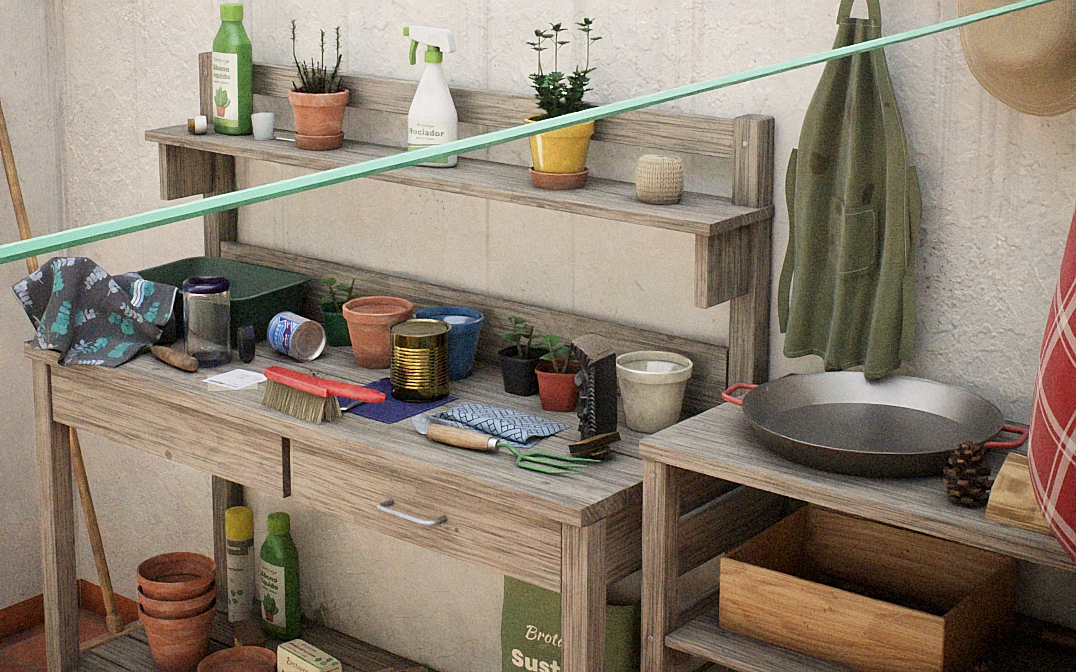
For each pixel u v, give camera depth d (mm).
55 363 3371
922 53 2696
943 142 2694
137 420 3269
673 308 3057
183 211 435
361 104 3405
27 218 3927
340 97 3357
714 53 2933
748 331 2899
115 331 3378
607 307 3149
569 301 3202
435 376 3053
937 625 2442
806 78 2829
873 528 2764
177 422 3195
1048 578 2681
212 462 3147
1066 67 2452
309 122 3358
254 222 3715
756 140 2840
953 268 2712
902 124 2659
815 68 2817
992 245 2666
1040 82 2476
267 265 3625
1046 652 2585
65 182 4113
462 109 3243
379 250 3491
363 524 2917
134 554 4138
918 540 2721
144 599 3499
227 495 3811
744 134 2853
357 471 2909
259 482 3073
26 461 4130
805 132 2759
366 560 3637
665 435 2623
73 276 3347
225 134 3548
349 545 3663
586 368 2820
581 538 2616
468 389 3128
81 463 3908
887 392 2744
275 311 3424
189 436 3178
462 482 2733
